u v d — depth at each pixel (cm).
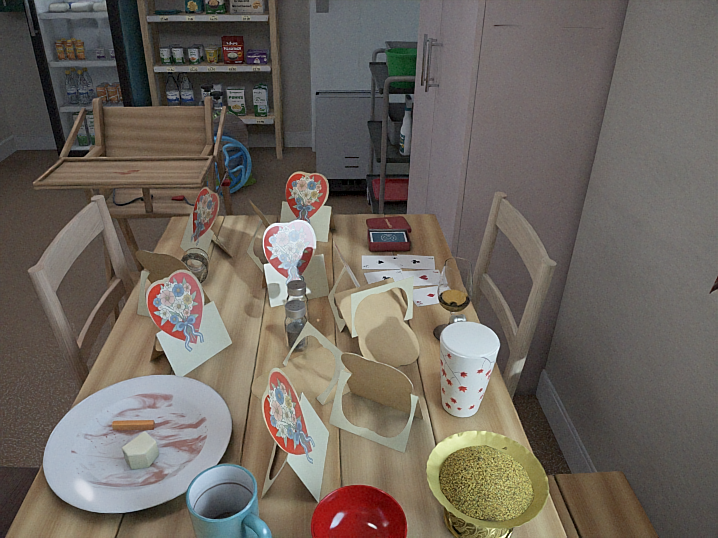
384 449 83.2
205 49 376.6
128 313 112.2
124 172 174.4
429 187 203.2
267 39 396.6
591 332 159.8
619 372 144.2
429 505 74.9
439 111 183.4
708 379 109.4
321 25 380.9
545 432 184.9
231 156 347.4
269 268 114.5
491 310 180.8
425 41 185.0
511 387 122.1
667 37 120.8
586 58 142.5
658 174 125.8
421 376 97.7
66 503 73.8
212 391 90.1
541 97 147.1
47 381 202.0
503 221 135.6
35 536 69.4
